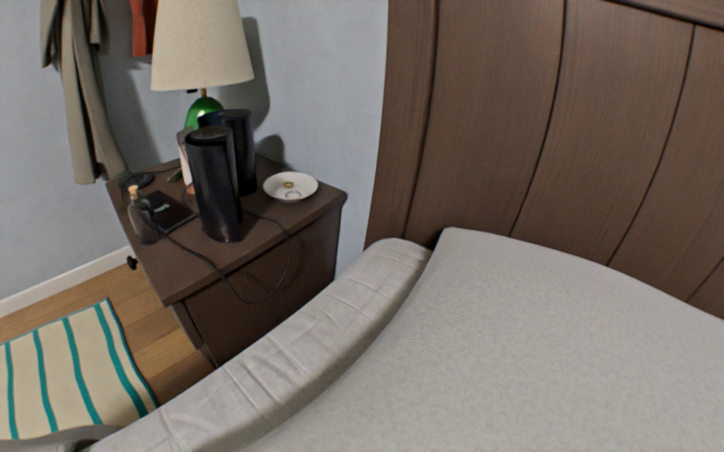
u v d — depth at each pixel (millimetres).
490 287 155
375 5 394
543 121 239
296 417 123
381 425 90
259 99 694
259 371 205
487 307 138
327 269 629
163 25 439
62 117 745
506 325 118
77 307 789
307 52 532
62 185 800
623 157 167
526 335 104
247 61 538
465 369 103
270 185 540
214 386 188
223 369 211
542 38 209
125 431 131
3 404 311
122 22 800
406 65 336
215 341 407
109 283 943
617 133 169
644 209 150
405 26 317
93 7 624
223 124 470
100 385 528
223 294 390
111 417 443
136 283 969
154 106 1012
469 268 189
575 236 230
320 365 211
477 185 325
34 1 528
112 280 962
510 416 66
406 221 426
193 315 354
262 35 610
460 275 185
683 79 89
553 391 65
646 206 148
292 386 191
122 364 619
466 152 325
